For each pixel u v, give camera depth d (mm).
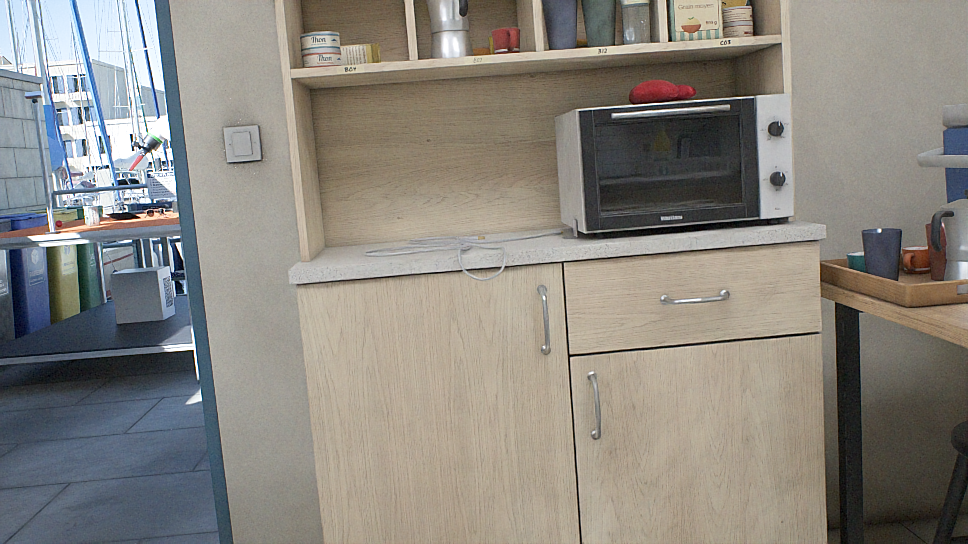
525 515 1909
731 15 1988
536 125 2234
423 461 1879
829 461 2411
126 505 3033
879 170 2321
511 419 1881
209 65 2177
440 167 2231
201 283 2241
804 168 2307
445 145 2225
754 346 1896
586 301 1860
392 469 1877
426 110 2211
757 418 1917
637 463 1911
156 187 7710
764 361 1902
